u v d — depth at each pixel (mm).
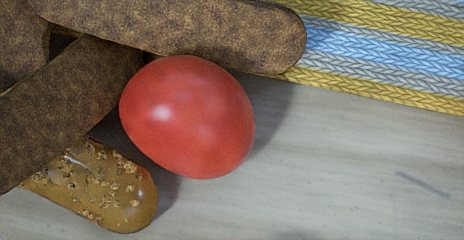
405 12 629
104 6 575
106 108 577
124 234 601
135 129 563
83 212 575
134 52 609
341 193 608
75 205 575
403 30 626
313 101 620
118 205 573
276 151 613
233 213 605
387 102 621
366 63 621
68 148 570
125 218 578
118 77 593
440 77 620
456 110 615
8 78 591
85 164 572
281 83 623
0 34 591
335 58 622
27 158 524
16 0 593
